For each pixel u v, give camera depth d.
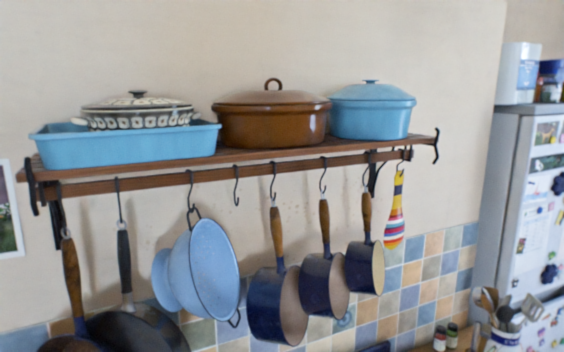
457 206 1.437
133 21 0.823
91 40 0.797
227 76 0.941
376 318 1.364
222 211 1.015
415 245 1.370
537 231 1.517
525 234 1.484
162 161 0.685
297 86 1.031
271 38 0.969
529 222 1.478
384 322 1.387
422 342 1.516
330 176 1.145
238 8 0.916
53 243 0.850
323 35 1.032
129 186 0.744
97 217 0.879
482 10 1.271
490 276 1.579
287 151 0.793
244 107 0.765
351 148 0.864
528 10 2.091
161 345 0.834
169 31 0.860
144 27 0.835
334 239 1.206
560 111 1.413
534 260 1.555
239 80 0.957
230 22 0.915
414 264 1.391
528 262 1.539
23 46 0.749
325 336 1.272
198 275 0.924
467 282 1.559
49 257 0.853
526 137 1.384
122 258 0.764
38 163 0.679
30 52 0.755
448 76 1.269
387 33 1.123
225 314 0.841
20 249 0.817
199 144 0.706
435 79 1.247
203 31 0.892
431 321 1.511
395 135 0.916
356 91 0.911
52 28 0.763
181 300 0.762
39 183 0.670
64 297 0.886
